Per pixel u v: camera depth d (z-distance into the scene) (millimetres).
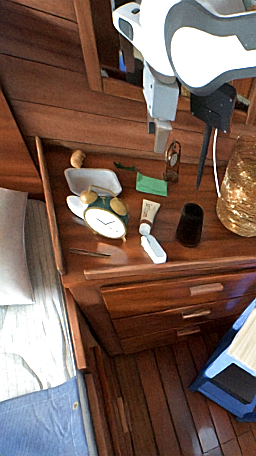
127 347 1138
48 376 611
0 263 582
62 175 672
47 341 641
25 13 481
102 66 580
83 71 583
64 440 562
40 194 791
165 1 363
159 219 736
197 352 1499
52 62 552
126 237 667
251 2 572
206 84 379
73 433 569
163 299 817
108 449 637
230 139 873
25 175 725
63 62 558
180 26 327
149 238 664
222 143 876
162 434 1248
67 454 553
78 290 634
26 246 720
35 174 732
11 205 665
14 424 542
